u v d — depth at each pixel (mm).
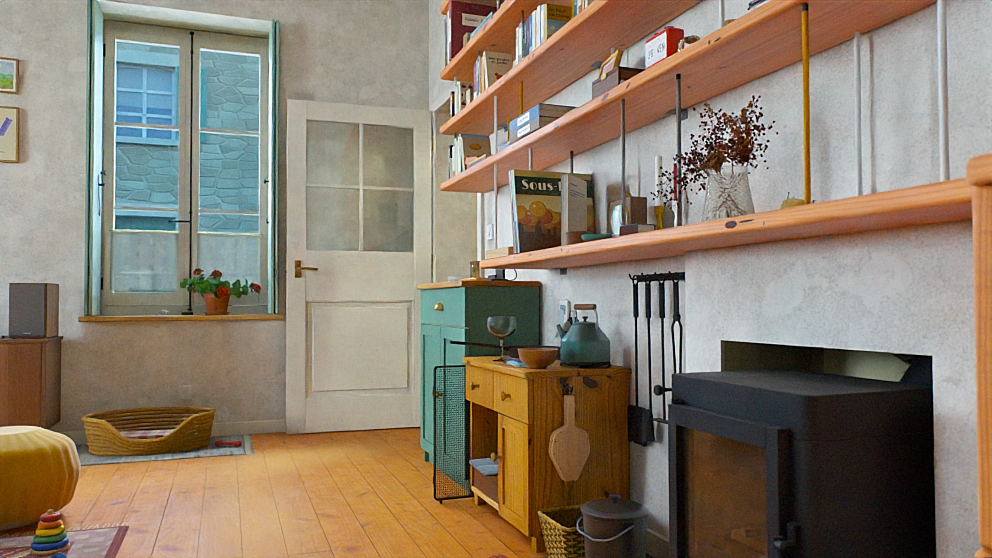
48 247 4262
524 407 2420
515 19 3035
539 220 2683
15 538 2558
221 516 2832
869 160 1594
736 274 1855
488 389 2753
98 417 4139
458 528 2671
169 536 2591
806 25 1437
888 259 1429
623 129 2109
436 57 4905
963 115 1391
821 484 1323
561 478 2406
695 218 2184
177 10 4549
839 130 1672
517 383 2479
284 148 4739
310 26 4815
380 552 2417
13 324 3892
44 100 4273
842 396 1345
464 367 3067
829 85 1701
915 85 1488
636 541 2028
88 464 3727
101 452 3929
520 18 3025
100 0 4395
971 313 1269
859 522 1352
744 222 1495
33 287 3922
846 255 1526
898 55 1526
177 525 2719
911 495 1398
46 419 3896
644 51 2457
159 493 3177
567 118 2392
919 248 1365
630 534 2018
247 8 4680
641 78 1966
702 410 1579
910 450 1400
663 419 2280
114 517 2824
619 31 2391
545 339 3205
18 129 4211
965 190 1049
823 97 1718
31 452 2662
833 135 1689
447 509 2917
